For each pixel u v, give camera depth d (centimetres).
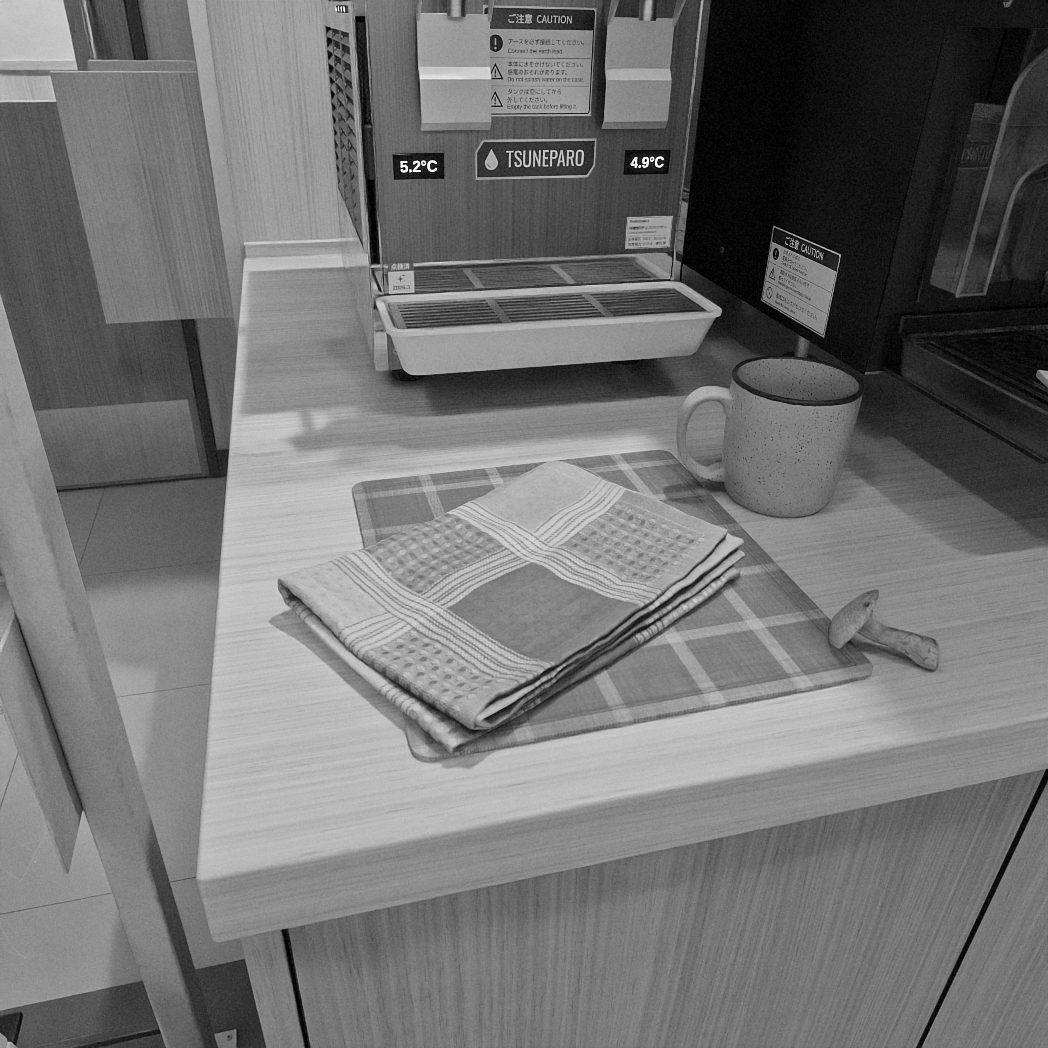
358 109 67.2
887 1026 64.8
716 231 84.8
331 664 46.5
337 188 104.4
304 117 114.6
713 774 40.3
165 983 90.9
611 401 78.8
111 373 220.7
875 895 54.7
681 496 62.9
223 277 145.8
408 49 66.1
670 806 40.1
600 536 55.3
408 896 38.7
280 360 86.3
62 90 127.1
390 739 41.8
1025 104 54.7
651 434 72.8
